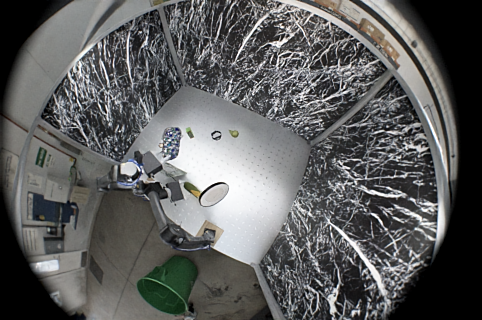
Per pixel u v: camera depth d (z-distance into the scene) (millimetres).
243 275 1164
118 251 1113
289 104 765
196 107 1078
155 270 720
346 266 131
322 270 201
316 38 320
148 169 461
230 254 639
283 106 813
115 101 603
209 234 584
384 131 214
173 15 473
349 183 350
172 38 683
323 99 567
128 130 835
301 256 355
